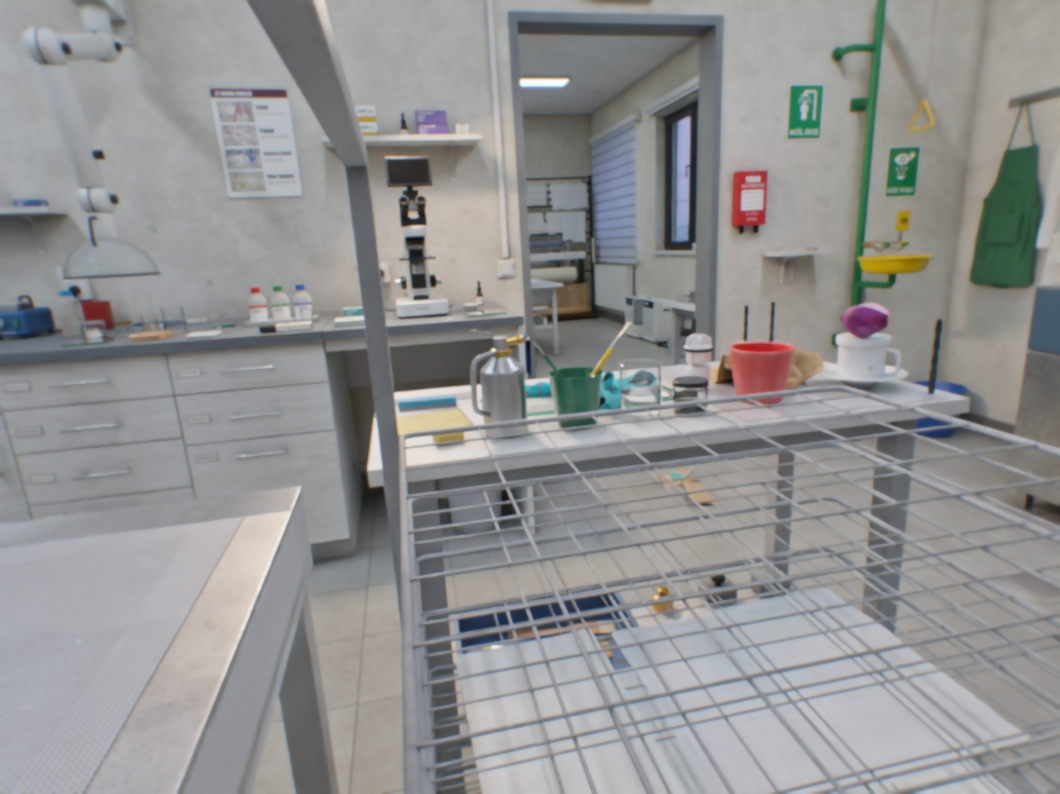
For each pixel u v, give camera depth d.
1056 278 2.906
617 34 2.950
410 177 2.346
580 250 9.702
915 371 3.619
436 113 2.623
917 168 3.307
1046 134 2.958
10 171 2.451
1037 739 0.373
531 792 0.548
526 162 9.211
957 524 2.428
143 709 0.392
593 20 2.777
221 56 2.511
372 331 0.728
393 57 2.645
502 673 0.701
